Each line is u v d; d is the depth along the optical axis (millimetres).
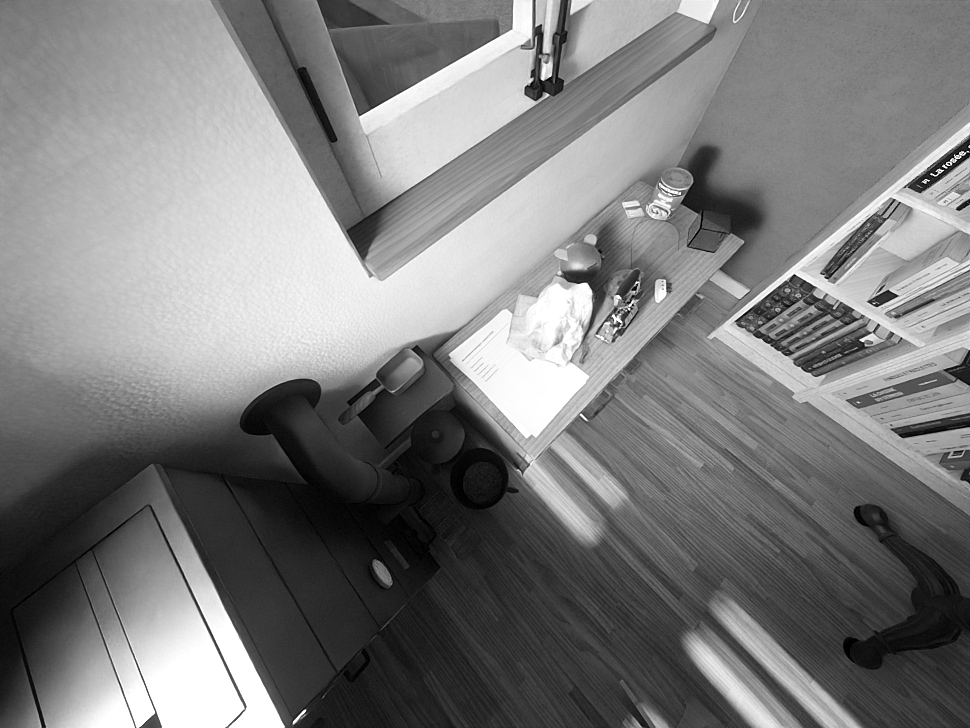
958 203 751
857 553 1147
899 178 781
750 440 1306
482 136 657
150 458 515
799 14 900
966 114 730
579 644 1079
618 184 1082
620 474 1276
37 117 245
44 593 361
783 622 1081
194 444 559
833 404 1277
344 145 475
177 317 405
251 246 411
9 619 353
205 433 559
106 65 250
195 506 421
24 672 335
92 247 311
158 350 416
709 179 1326
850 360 1137
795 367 1290
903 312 953
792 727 984
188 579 361
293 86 401
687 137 1242
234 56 294
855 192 1045
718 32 874
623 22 703
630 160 1023
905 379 1040
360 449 1050
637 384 1413
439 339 927
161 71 271
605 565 1162
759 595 1111
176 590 357
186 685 325
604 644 1077
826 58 915
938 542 1150
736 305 1514
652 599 1119
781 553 1155
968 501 1145
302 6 352
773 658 1047
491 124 653
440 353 908
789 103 1024
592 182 942
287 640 387
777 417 1336
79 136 264
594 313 938
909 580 1111
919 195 782
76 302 330
